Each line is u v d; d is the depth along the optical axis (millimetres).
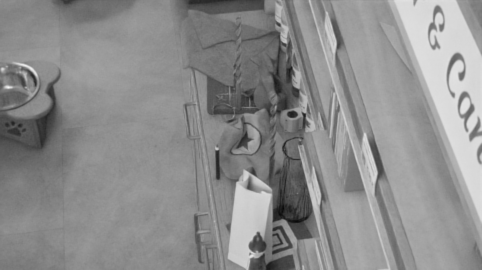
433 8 801
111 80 3767
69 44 3910
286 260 2119
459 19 739
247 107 2442
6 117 3413
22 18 4021
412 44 873
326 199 1513
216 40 2599
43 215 3310
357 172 1492
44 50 3886
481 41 699
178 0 4102
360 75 1237
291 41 2405
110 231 3263
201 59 2562
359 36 1288
